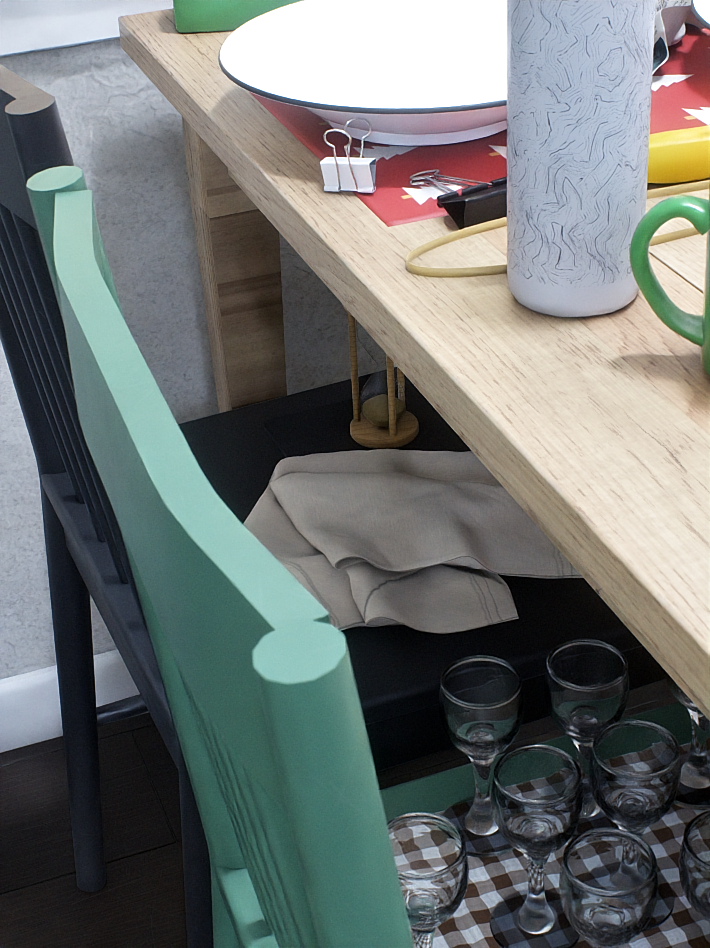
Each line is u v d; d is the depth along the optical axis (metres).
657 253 0.957
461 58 1.222
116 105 1.487
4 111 0.876
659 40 1.211
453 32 1.235
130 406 0.576
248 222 1.426
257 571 0.489
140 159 1.519
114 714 1.507
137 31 1.368
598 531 0.723
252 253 1.442
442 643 1.143
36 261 0.940
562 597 1.180
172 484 0.532
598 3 0.802
